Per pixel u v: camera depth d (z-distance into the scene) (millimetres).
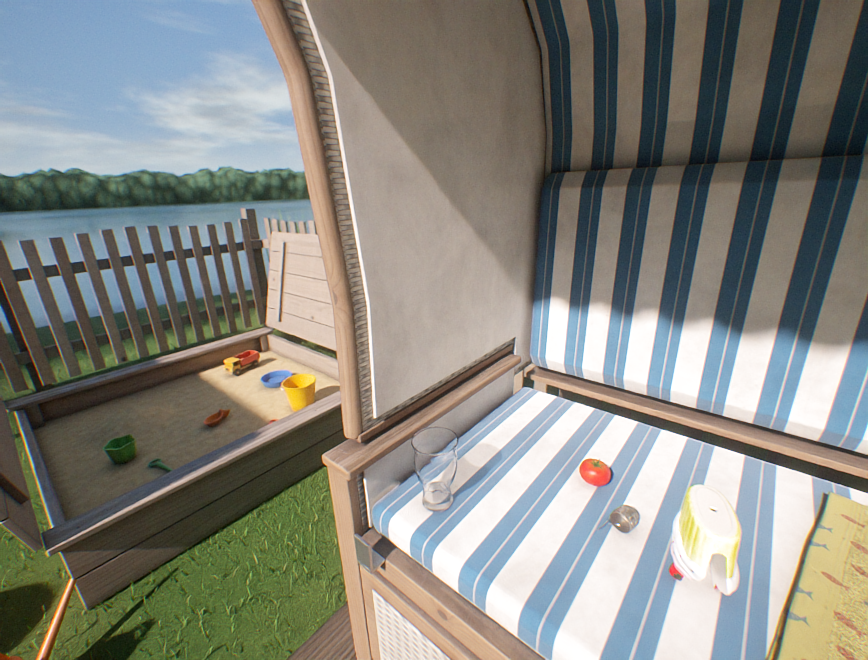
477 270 946
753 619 552
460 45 758
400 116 679
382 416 800
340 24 564
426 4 677
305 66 545
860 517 684
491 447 939
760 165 790
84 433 1745
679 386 958
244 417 1825
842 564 603
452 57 748
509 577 625
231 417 1830
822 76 719
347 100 595
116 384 2037
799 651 493
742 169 806
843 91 713
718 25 767
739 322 853
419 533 714
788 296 792
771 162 781
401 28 646
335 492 776
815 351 784
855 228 712
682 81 843
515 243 1060
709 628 543
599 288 1029
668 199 887
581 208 1014
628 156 966
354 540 782
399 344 785
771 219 783
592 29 886
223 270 3081
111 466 1530
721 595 586
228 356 2449
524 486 813
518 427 1012
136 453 1600
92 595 1116
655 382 992
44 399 1801
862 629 516
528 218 1089
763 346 836
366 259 681
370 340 727
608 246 992
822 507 734
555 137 1063
